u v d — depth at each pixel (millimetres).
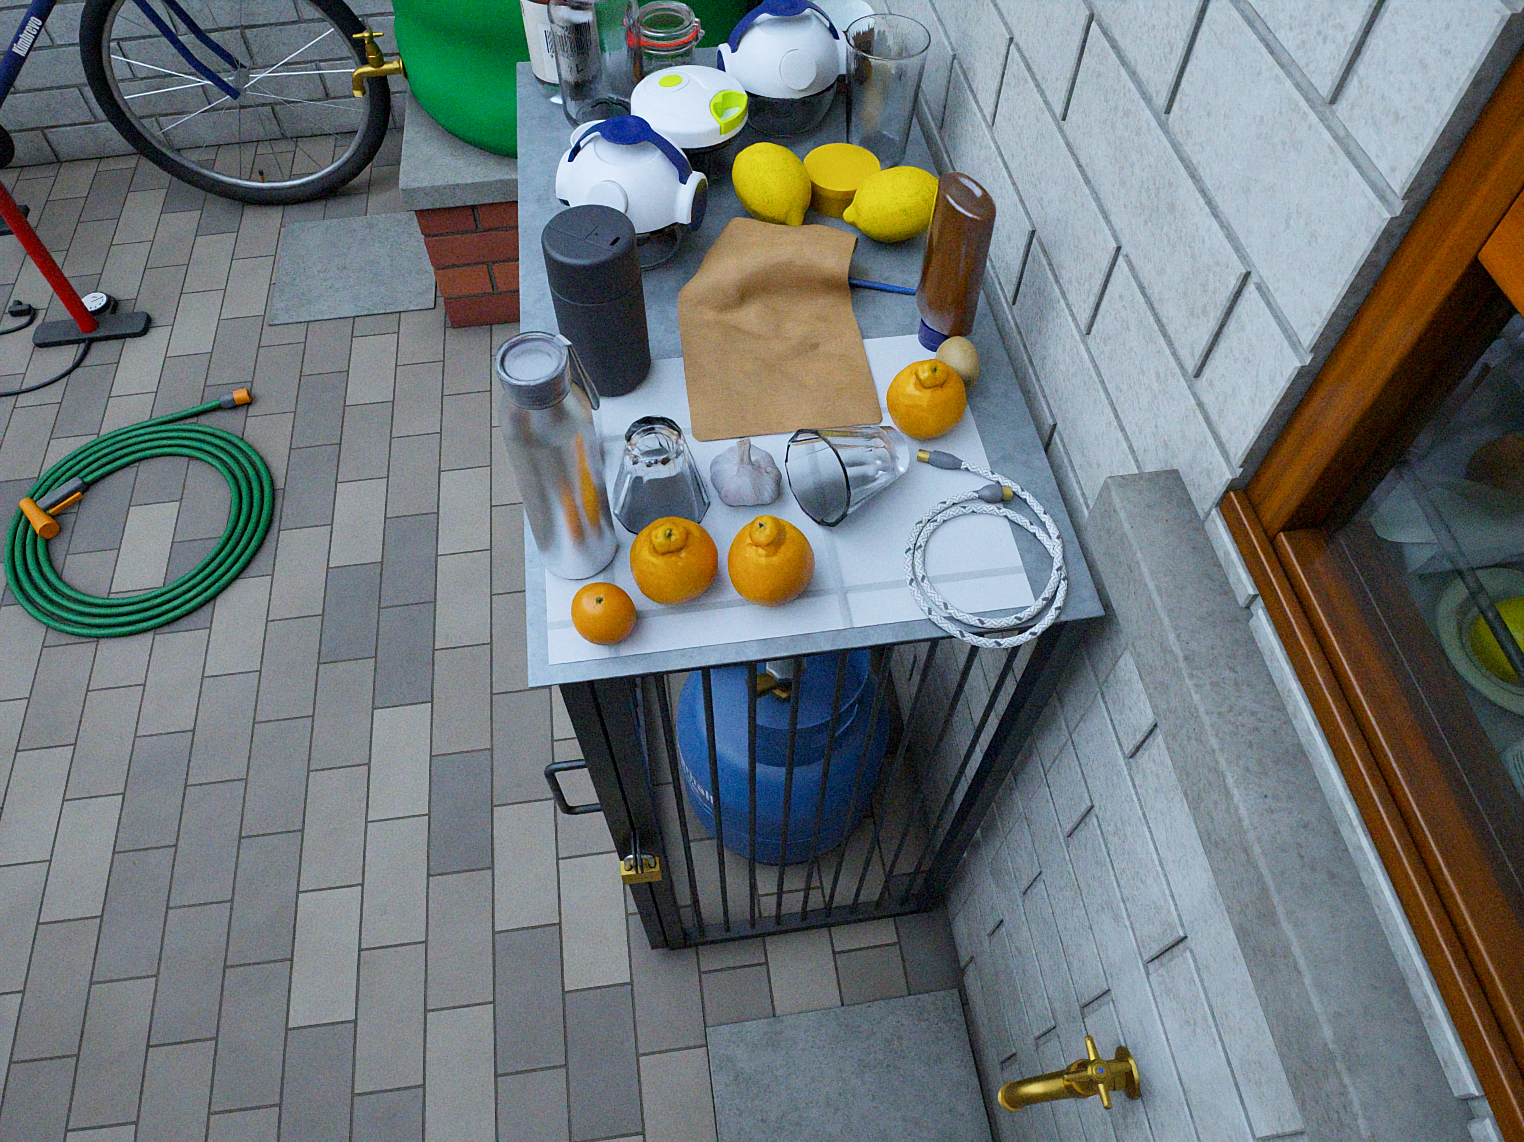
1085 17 798
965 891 1511
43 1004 1549
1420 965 539
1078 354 893
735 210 1121
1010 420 960
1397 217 501
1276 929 576
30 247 2112
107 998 1556
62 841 1690
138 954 1593
